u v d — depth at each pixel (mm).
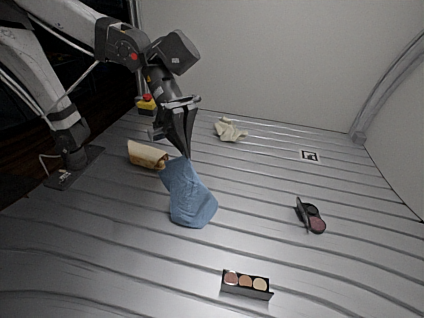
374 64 757
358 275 446
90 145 721
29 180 1604
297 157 757
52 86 489
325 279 433
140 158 633
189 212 494
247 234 505
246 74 878
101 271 419
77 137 557
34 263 428
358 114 855
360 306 408
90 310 371
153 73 427
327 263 459
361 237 516
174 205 507
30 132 2107
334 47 751
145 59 392
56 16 392
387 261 478
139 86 980
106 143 764
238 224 525
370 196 631
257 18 755
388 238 522
